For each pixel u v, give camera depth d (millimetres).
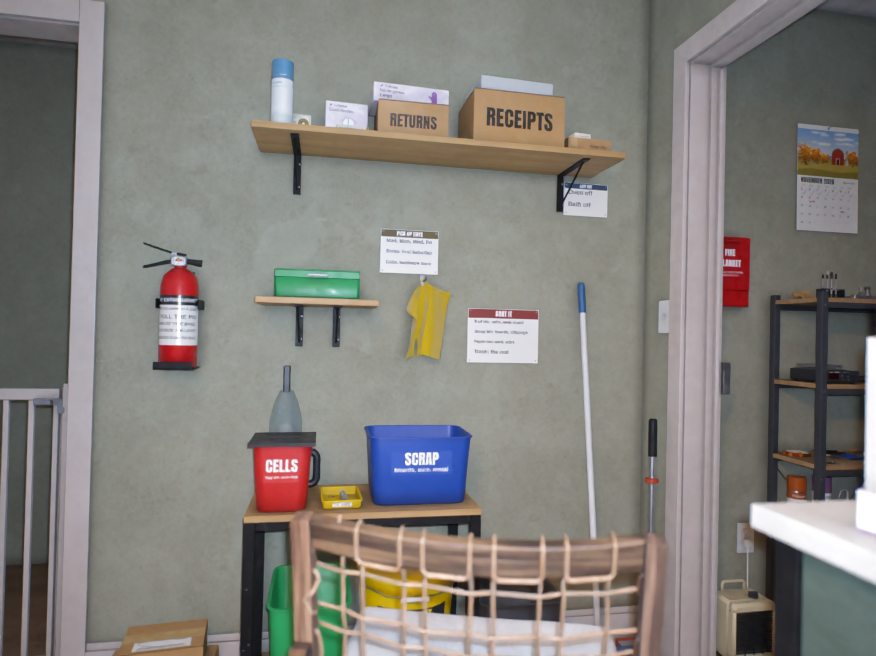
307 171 1939
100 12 1810
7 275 2728
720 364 1937
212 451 1878
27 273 2744
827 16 2322
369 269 1976
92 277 1800
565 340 2106
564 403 2103
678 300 1928
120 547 1825
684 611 1900
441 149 1837
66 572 1781
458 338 2032
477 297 2045
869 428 820
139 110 1844
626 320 2151
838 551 667
